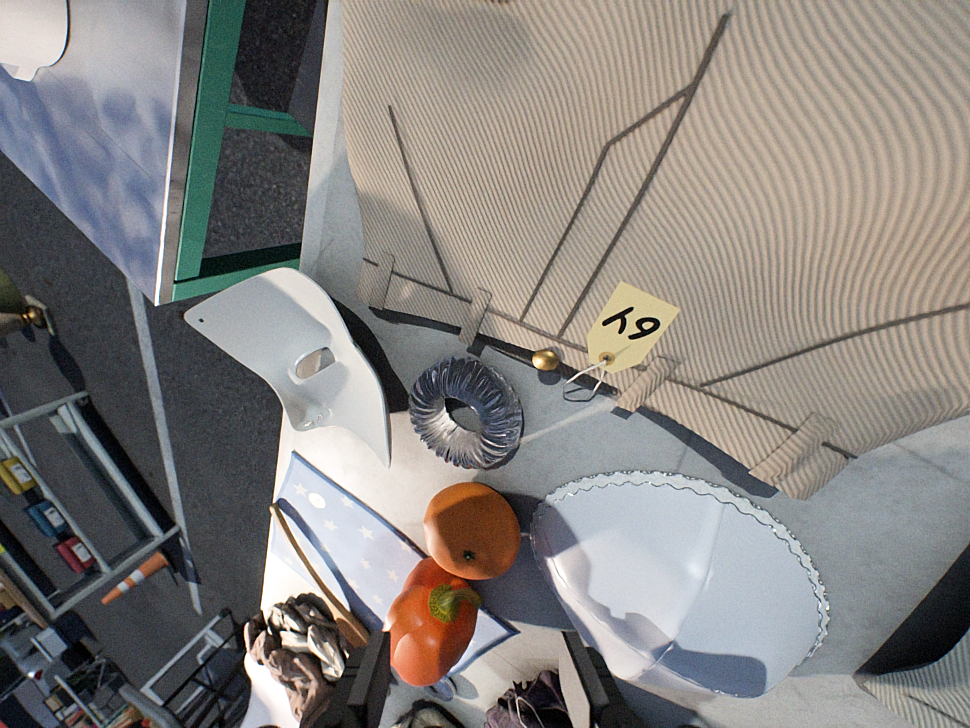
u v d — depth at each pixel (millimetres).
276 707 688
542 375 229
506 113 162
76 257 1988
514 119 161
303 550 461
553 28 147
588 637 243
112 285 1937
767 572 195
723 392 167
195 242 386
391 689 513
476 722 442
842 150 117
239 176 1271
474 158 176
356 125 195
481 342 238
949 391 137
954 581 177
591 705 118
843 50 112
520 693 341
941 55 102
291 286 273
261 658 534
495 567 251
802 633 202
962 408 137
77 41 300
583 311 174
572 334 181
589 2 136
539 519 268
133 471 2928
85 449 2839
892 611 194
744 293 149
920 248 121
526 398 240
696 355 164
